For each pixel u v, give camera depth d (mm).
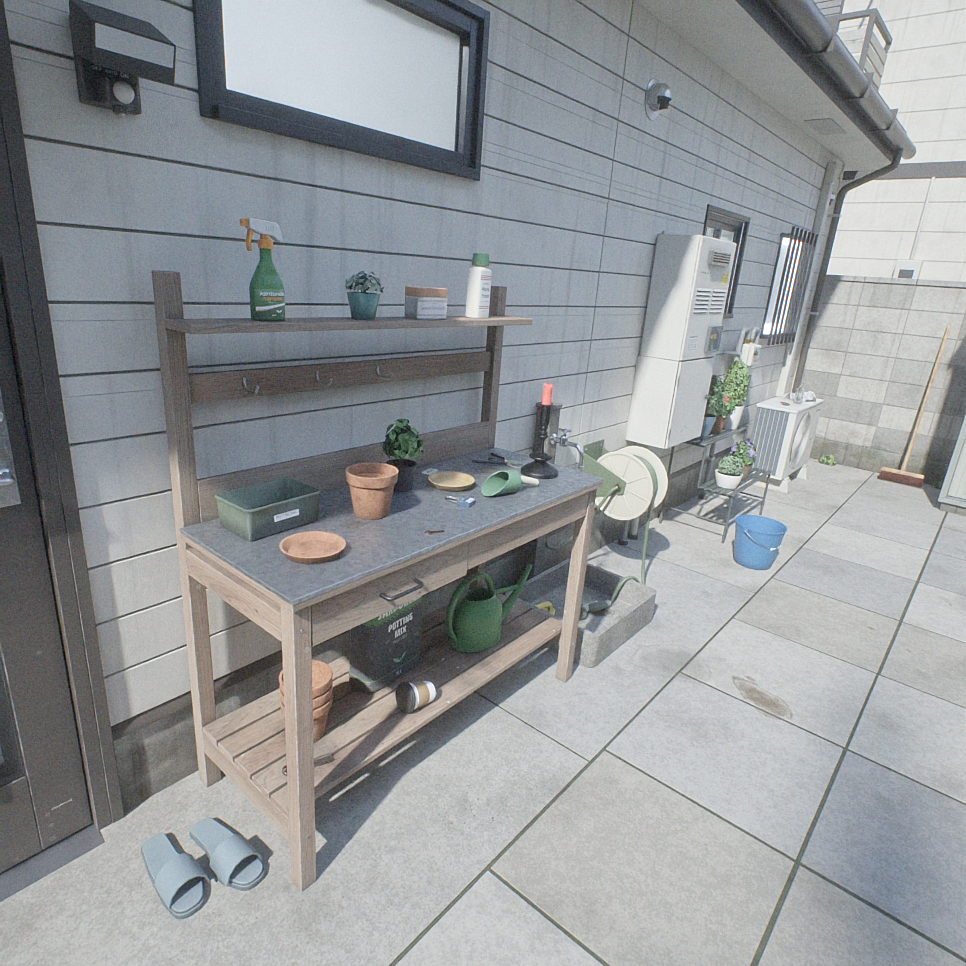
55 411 1324
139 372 1447
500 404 2518
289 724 1388
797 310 5052
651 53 2684
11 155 1162
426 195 1951
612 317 3014
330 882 1561
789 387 5802
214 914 1466
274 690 2014
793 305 4963
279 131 1516
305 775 1432
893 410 5427
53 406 1319
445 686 1978
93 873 1541
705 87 3132
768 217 4253
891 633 2918
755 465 4860
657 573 3349
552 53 2217
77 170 1256
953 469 4578
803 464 5210
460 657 2131
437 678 2013
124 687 1616
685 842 1746
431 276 2055
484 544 1744
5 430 1282
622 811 1833
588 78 2405
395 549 1505
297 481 1668
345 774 1614
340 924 1464
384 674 1927
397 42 1780
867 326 5426
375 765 1934
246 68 1489
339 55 1658
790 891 1625
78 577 1446
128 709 1640
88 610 1483
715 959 1447
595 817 1806
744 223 3991
